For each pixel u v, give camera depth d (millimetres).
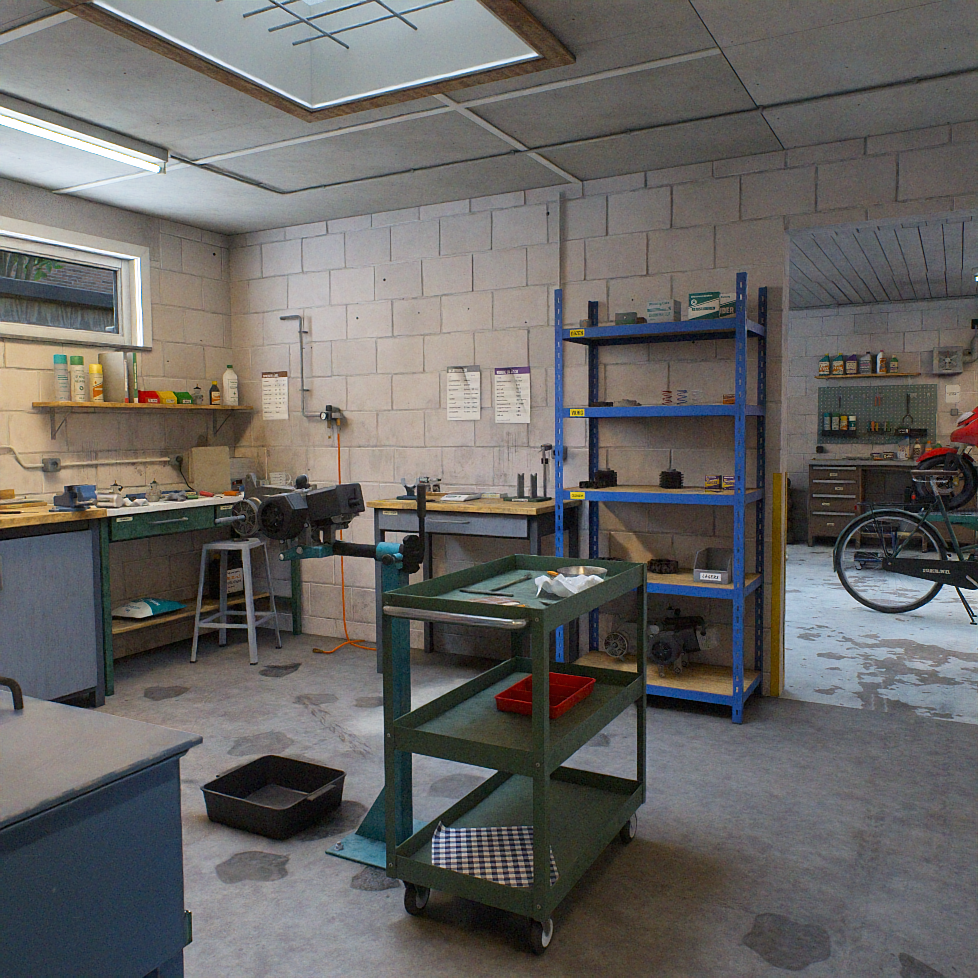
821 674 4399
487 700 2539
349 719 3785
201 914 2274
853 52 2860
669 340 4167
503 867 2238
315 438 5256
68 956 913
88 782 918
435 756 2131
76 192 4450
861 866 2489
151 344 4967
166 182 4286
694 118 3460
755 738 3511
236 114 3372
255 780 3033
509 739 2221
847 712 3817
